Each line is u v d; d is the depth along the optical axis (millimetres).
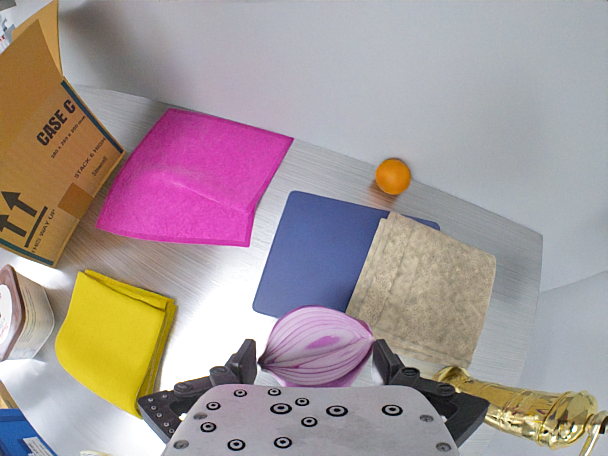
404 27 188
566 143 185
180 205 358
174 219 348
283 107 357
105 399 209
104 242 335
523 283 290
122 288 289
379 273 294
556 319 382
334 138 373
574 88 136
